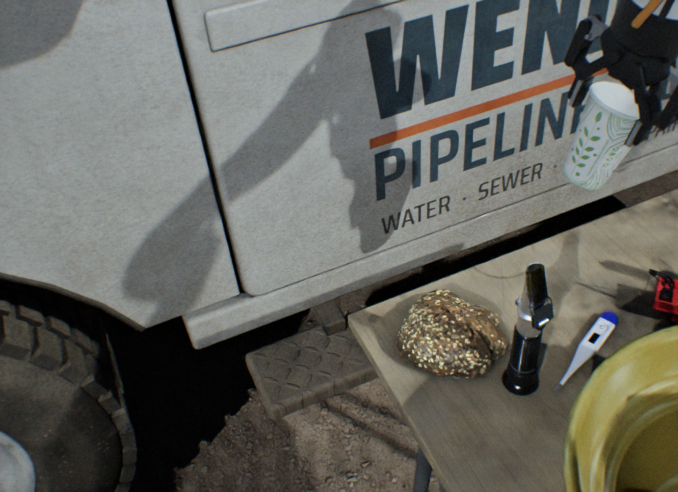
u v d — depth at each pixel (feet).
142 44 2.744
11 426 3.706
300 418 5.505
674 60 2.417
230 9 2.765
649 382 2.123
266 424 5.489
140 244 3.317
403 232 3.973
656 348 2.088
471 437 2.363
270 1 2.808
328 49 3.069
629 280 2.803
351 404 5.566
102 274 3.334
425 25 3.192
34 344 3.563
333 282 4.042
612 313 2.650
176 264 3.478
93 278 3.327
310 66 3.084
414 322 2.583
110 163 2.999
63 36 2.608
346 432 5.393
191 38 2.794
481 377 2.528
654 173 4.655
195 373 5.880
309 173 3.444
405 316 2.750
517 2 3.320
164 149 3.063
